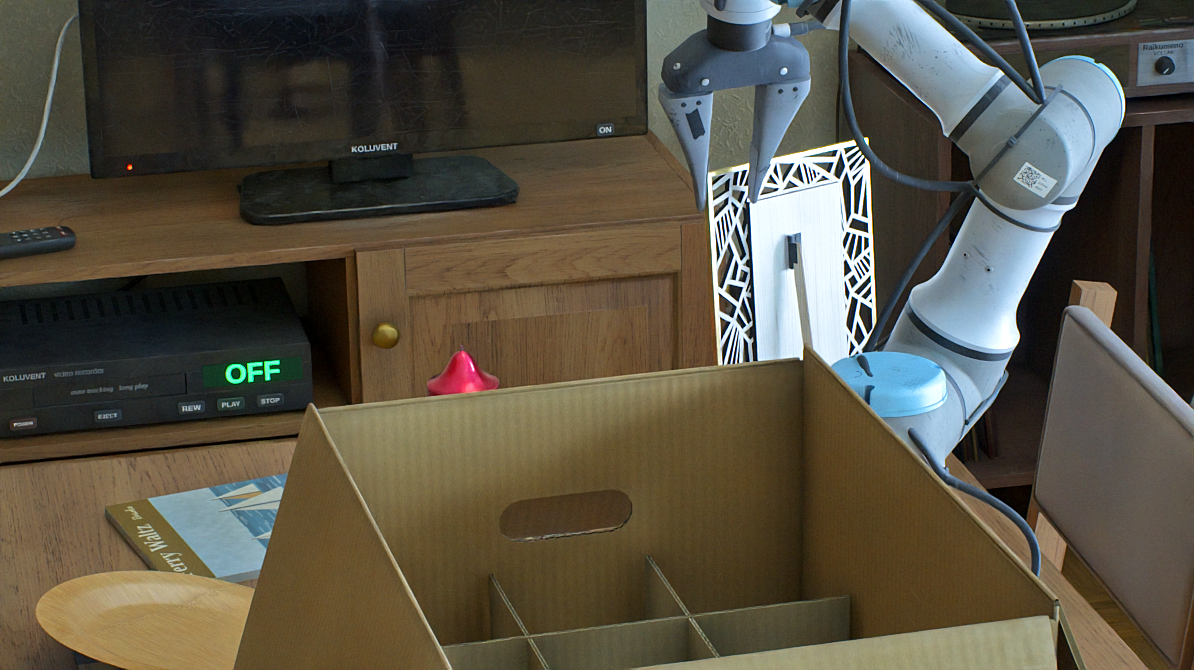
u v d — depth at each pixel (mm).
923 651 1805
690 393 2217
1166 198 4741
